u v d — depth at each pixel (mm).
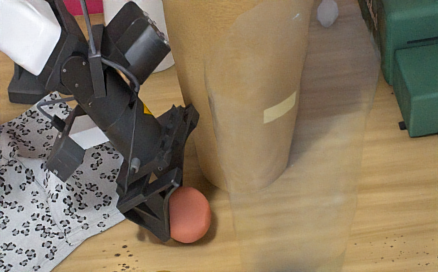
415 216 1561
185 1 1433
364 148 1660
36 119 1744
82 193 1622
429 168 1624
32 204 1612
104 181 1640
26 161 1641
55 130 1723
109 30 1426
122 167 1497
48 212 1602
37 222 1590
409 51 1700
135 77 1413
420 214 1563
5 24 1325
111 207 1603
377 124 1695
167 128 1471
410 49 1703
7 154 1686
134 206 1474
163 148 1454
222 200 1604
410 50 1701
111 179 1641
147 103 1759
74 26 1394
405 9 1685
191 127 1495
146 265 1528
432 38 1706
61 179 1515
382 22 1717
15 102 1773
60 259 1540
